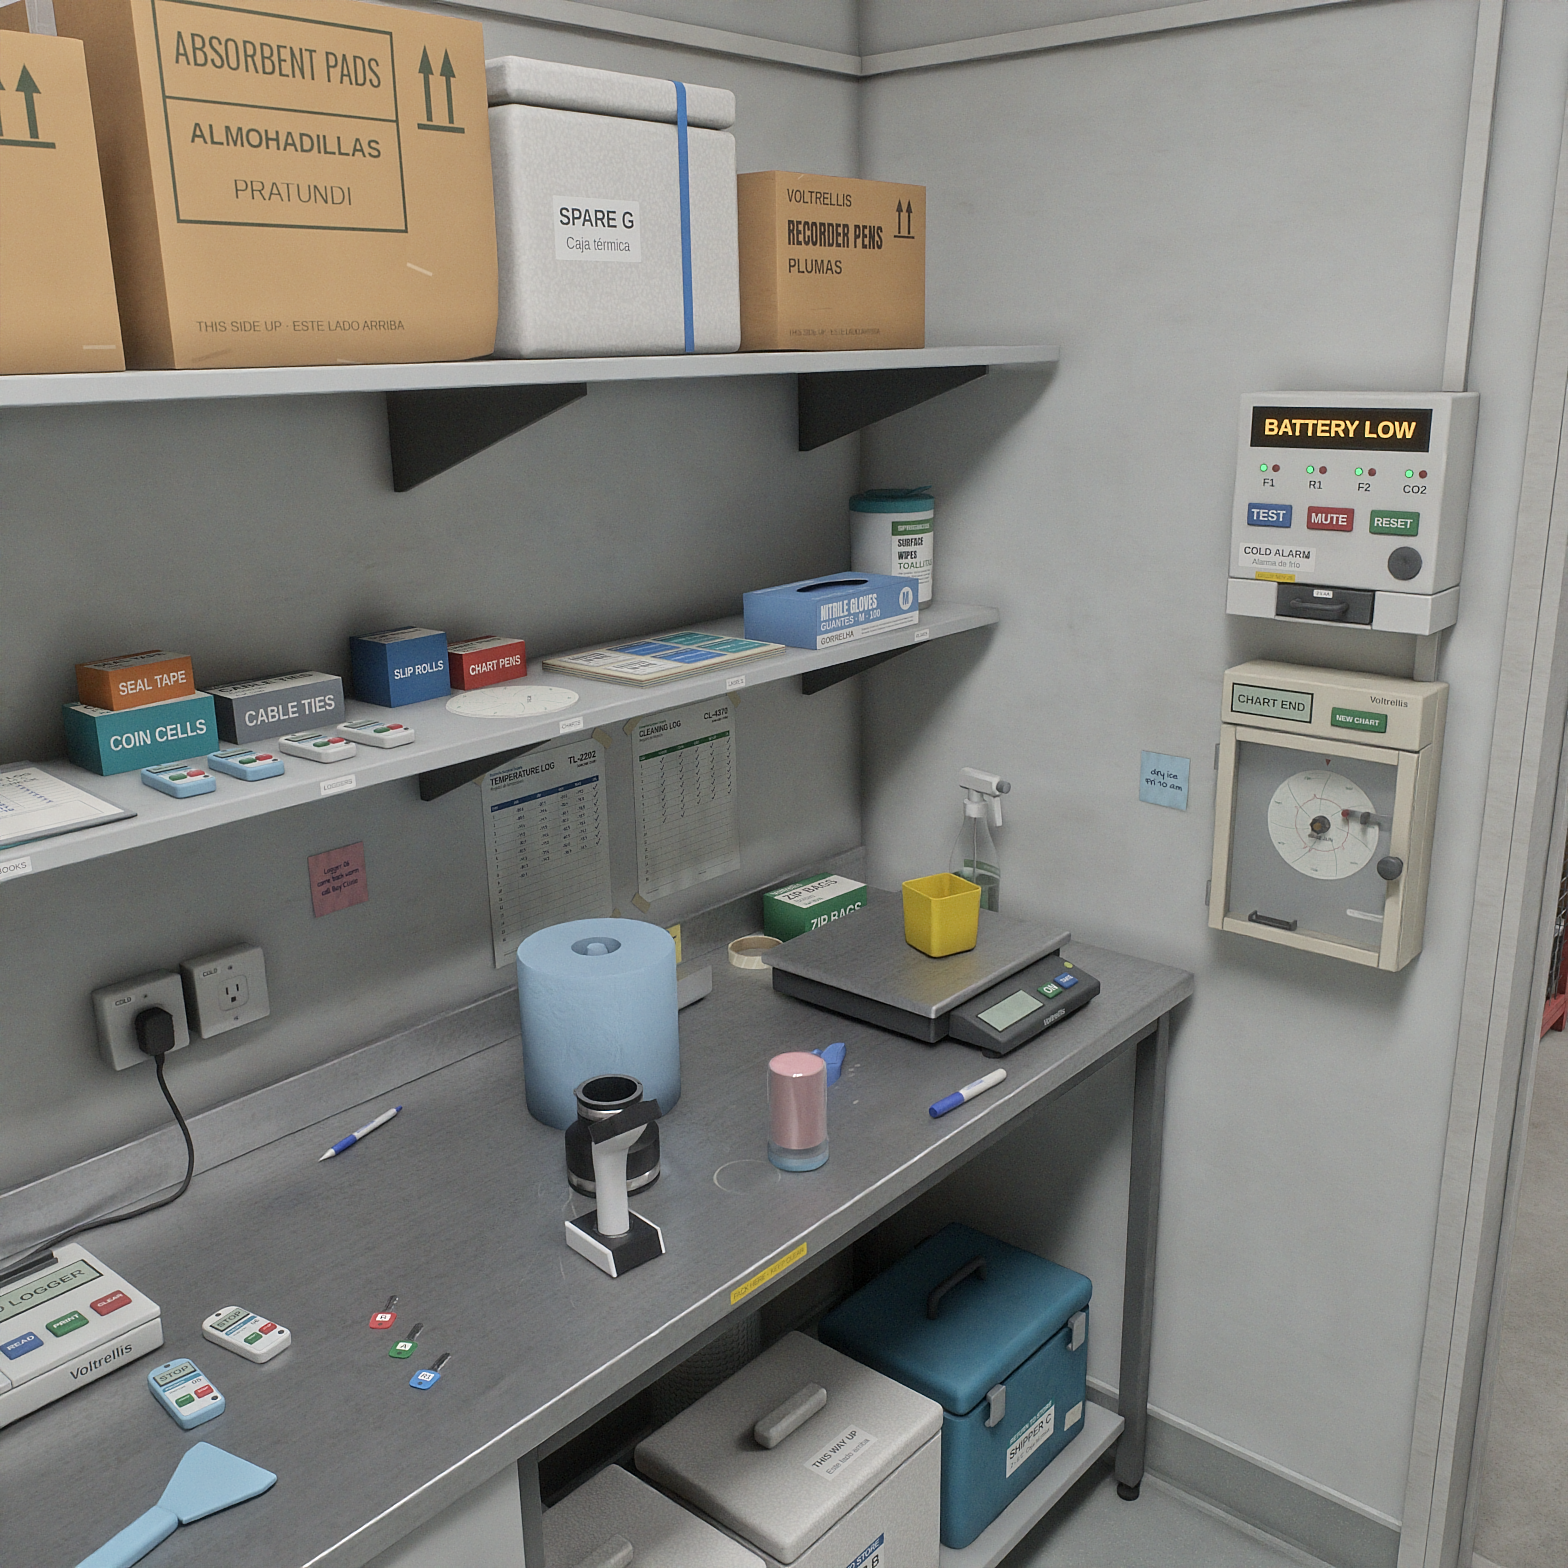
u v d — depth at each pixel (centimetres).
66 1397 137.8
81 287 118.0
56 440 152.2
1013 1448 225.4
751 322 181.9
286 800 145.5
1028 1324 225.8
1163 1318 246.1
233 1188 171.5
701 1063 199.1
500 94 147.8
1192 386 208.4
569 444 201.7
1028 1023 201.7
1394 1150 213.8
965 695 244.4
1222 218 200.6
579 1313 148.4
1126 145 207.0
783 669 197.2
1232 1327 237.8
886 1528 201.4
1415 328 188.1
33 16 127.8
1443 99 180.5
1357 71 185.9
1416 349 188.6
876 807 261.7
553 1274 154.6
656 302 165.4
